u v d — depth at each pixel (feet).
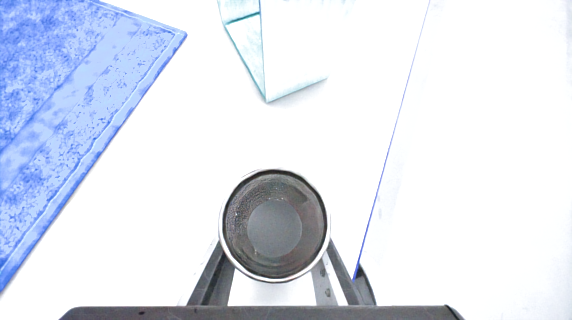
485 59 3.891
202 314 0.166
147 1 0.711
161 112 0.589
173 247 0.486
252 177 0.289
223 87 0.619
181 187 0.528
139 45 0.638
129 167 0.539
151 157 0.549
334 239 0.502
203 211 0.512
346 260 0.489
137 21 0.666
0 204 0.489
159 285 0.462
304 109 0.605
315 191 0.282
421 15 0.730
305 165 0.555
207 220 0.506
